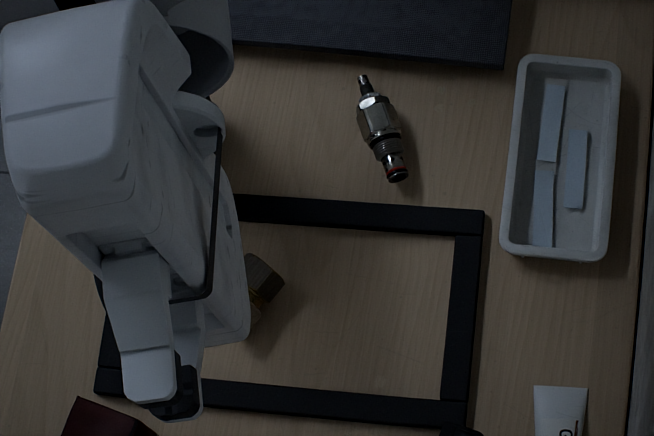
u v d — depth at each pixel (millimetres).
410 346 869
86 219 373
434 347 867
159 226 393
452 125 920
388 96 935
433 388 857
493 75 929
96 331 905
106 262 416
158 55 407
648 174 903
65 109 361
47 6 423
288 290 895
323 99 942
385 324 877
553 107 906
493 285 875
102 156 354
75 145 356
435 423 840
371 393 862
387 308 881
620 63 918
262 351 883
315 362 875
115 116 358
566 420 828
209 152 482
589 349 850
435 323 872
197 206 457
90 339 904
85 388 892
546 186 886
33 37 377
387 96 935
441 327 871
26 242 937
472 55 911
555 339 856
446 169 909
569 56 926
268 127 940
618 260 868
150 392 410
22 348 909
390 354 869
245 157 935
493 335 864
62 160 354
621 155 894
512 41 936
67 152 355
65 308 915
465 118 921
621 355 846
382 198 909
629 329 851
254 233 914
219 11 467
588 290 864
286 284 897
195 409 441
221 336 519
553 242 875
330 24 936
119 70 364
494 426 842
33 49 374
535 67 914
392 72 941
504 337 862
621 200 883
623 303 858
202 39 509
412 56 919
